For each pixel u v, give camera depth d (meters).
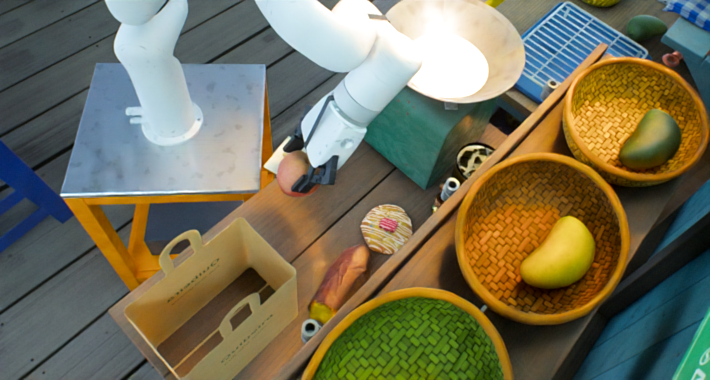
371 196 1.108
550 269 0.637
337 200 1.093
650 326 1.214
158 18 1.035
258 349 0.899
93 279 1.698
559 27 1.493
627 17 1.559
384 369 0.597
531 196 0.745
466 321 0.607
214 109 1.302
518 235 0.710
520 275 0.679
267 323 0.848
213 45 2.298
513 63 0.975
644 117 0.799
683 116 0.834
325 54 0.749
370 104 0.835
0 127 1.958
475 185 0.681
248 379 0.889
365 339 0.606
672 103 0.851
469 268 0.617
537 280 0.639
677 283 1.267
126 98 1.289
